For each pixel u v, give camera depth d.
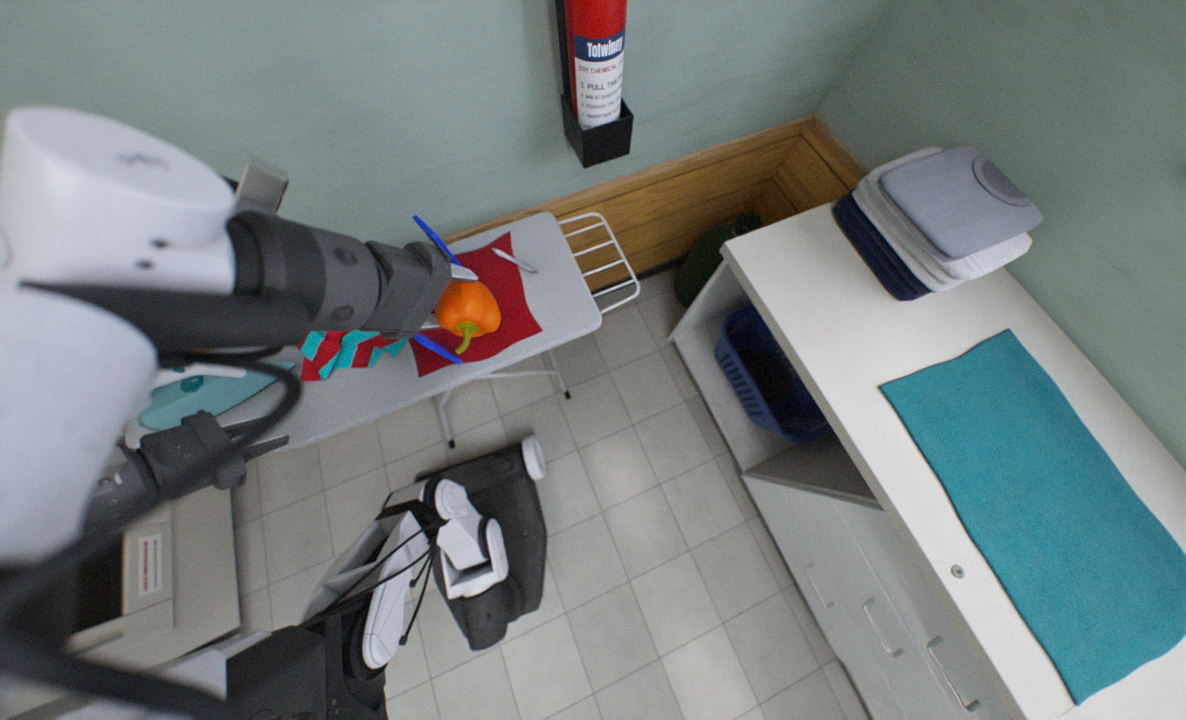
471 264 0.754
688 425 1.488
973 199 0.618
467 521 1.003
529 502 1.231
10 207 0.117
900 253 0.670
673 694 1.173
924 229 0.599
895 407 0.642
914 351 0.686
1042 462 0.608
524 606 1.123
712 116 0.883
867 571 0.779
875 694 1.079
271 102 0.485
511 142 0.714
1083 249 0.636
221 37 0.404
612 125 0.635
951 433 0.627
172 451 0.361
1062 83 0.582
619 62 0.549
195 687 0.085
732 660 1.206
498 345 0.689
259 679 0.319
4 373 0.087
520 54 0.567
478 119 0.640
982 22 0.644
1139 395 0.635
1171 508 0.583
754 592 1.277
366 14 0.443
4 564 0.068
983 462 0.609
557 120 0.711
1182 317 0.555
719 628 1.239
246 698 0.298
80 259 0.131
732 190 1.271
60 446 0.091
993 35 0.637
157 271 0.150
